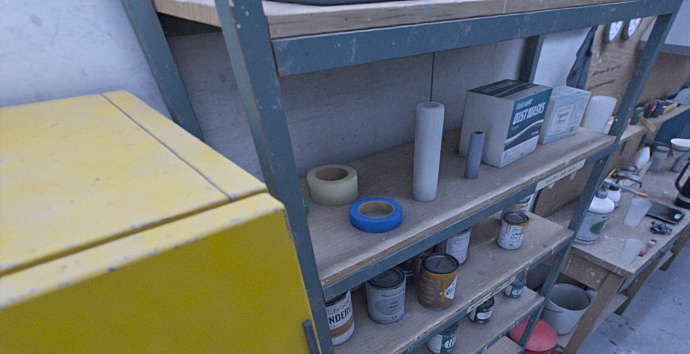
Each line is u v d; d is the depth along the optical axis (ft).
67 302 0.813
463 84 3.483
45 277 0.794
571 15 2.047
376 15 1.331
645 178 7.775
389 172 2.913
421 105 2.165
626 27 4.609
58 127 1.453
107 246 0.880
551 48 4.052
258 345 1.293
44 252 0.838
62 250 0.853
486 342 4.592
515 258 3.957
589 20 2.183
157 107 2.043
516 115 2.726
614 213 6.689
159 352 1.042
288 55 1.207
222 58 2.113
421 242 2.345
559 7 1.954
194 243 0.928
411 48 1.496
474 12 1.608
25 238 0.879
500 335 4.775
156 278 0.915
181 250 0.916
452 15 1.543
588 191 4.011
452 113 3.607
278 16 1.132
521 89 2.840
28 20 1.578
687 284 9.953
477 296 3.511
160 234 0.919
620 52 4.960
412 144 3.357
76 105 1.670
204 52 2.042
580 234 5.868
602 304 6.137
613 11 2.294
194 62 2.038
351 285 2.121
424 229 2.301
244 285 1.105
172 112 2.008
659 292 9.706
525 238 4.243
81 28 1.691
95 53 1.766
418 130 2.231
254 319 1.210
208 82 2.134
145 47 1.783
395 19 1.387
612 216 6.610
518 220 3.889
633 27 4.718
